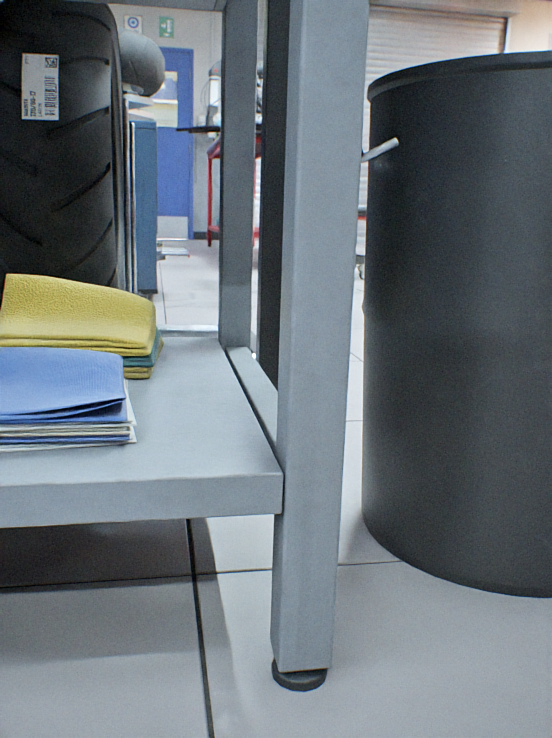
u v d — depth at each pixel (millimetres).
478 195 531
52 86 844
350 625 553
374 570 640
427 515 621
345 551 675
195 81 7390
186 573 626
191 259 4646
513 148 510
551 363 539
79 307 739
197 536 697
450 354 572
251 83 788
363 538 704
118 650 512
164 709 452
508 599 597
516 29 7889
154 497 420
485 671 500
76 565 633
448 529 610
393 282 610
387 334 629
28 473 418
